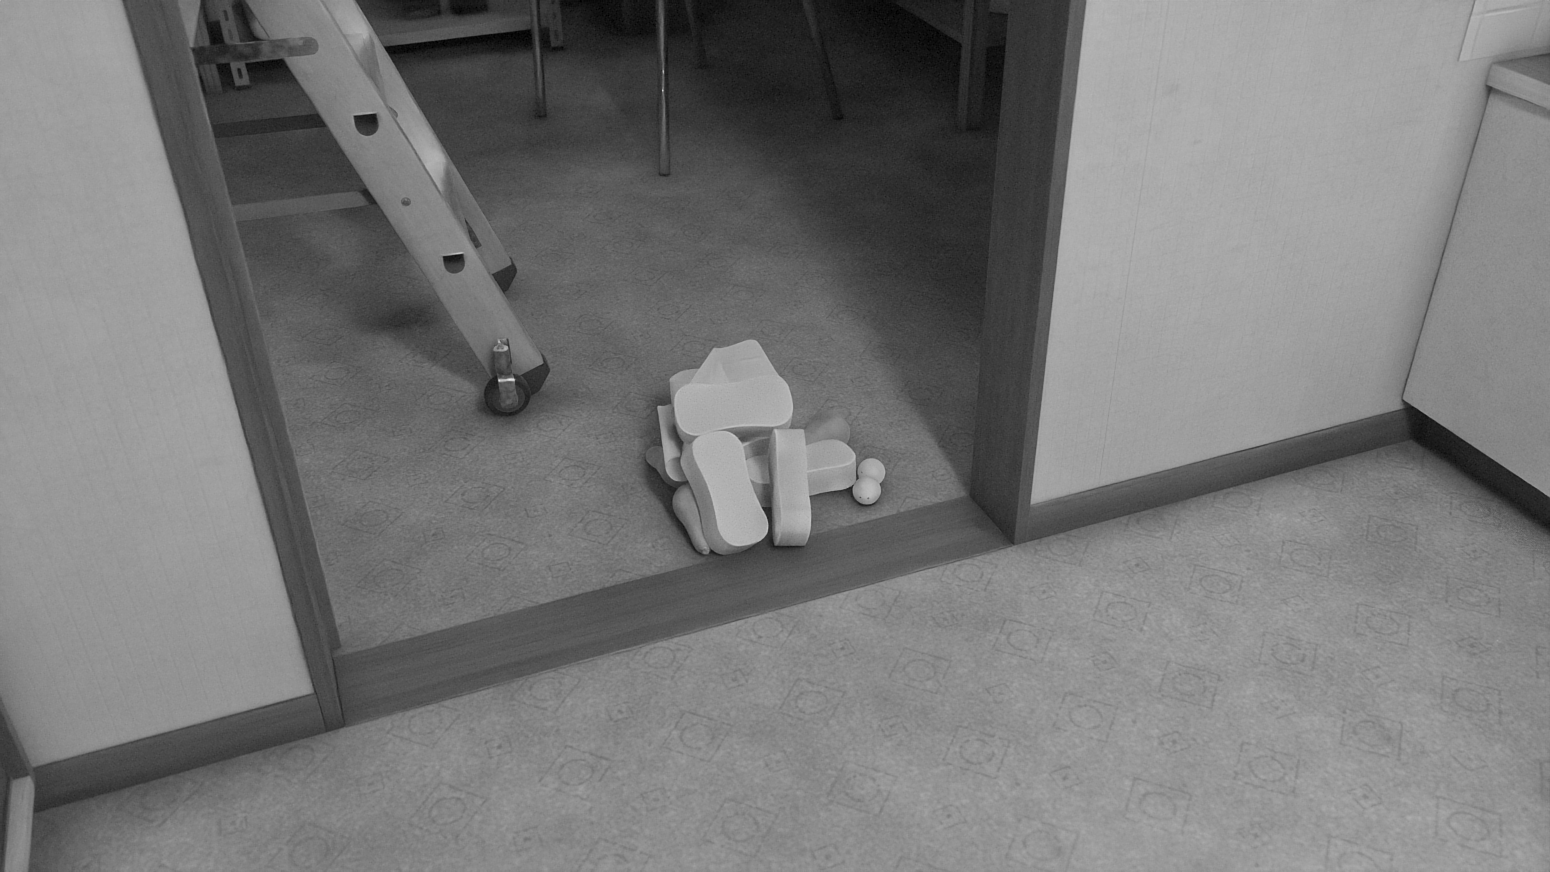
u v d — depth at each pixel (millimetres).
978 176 3149
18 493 1424
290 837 1584
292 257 2835
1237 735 1699
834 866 1540
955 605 1906
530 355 2319
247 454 1495
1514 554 1989
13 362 1355
